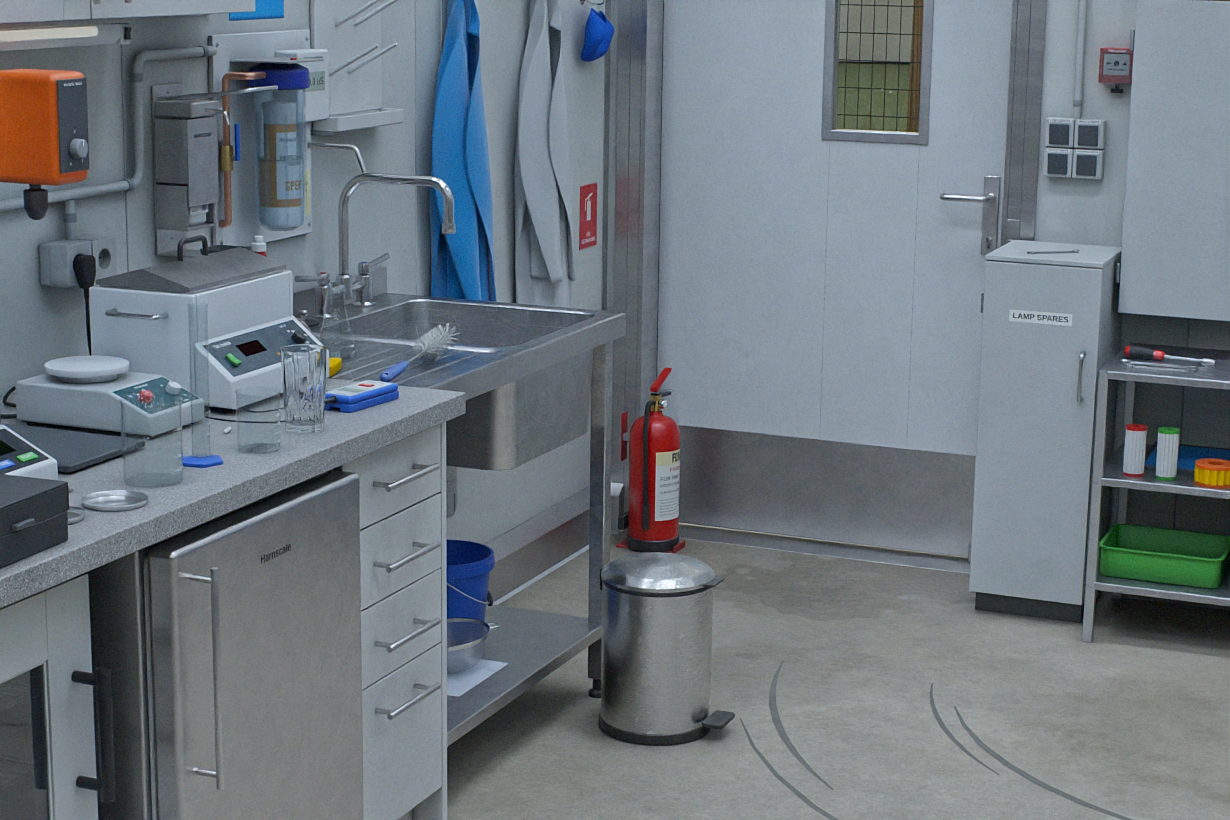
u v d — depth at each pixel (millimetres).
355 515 3629
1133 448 5434
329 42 4788
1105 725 4937
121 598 3192
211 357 3745
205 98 4388
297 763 3527
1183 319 5775
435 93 5288
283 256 4723
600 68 6215
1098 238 5822
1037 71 5789
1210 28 5387
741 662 5340
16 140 3304
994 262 5556
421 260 5317
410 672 3959
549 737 4817
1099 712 5021
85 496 3161
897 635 5567
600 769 4635
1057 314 5517
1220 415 5785
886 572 6127
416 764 4016
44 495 2893
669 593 4705
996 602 5766
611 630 4777
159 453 3464
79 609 3121
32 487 2906
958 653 5431
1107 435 5744
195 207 4264
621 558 4851
